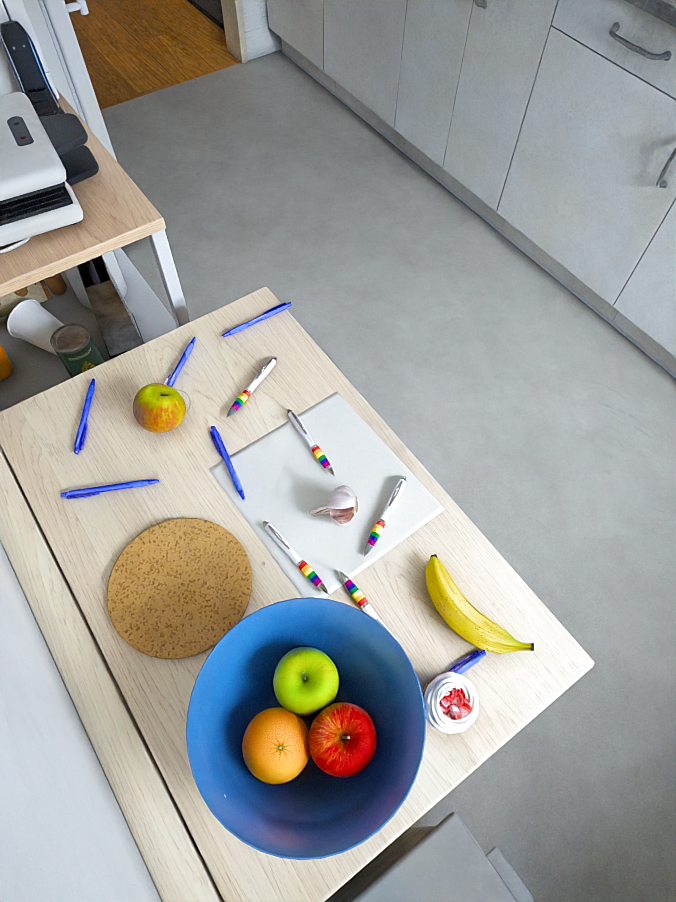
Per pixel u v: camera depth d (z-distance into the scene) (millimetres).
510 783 1346
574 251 1943
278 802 642
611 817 1317
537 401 1880
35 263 914
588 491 1723
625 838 1298
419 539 840
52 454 895
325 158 2481
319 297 2085
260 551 825
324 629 713
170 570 798
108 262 1272
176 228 2247
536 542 1641
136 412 875
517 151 1934
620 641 1510
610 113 1611
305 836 596
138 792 677
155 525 832
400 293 2103
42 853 450
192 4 3107
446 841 888
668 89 1459
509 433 1818
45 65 1058
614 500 1711
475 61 1895
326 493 872
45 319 1237
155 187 2365
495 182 2080
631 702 1438
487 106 1944
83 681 735
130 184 1013
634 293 1832
